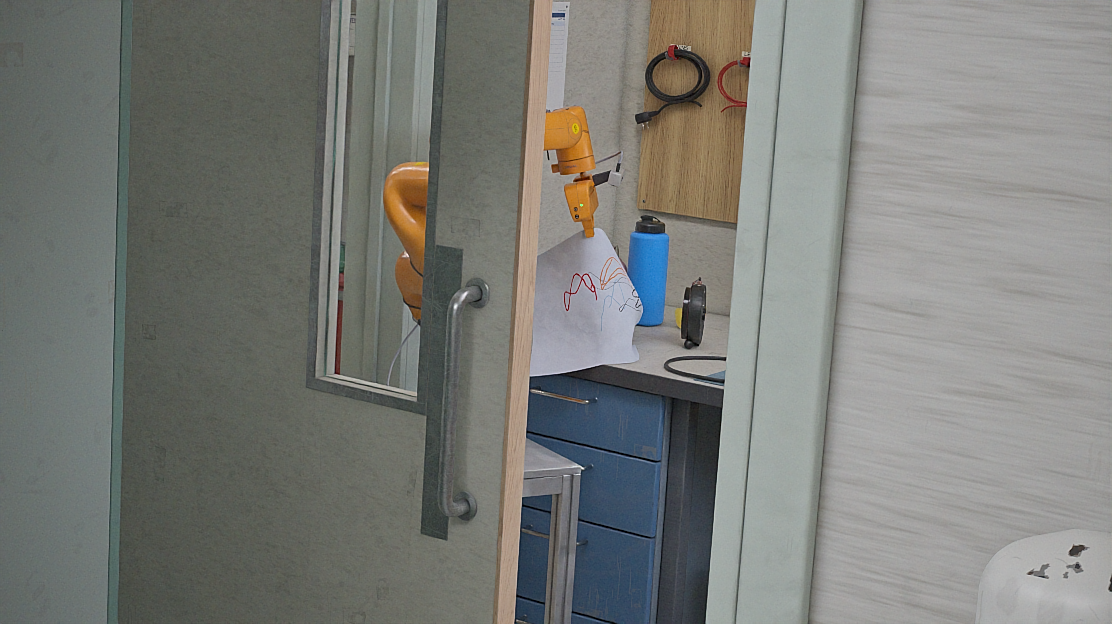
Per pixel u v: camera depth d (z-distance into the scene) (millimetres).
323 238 3144
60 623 2287
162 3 3272
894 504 1138
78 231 2218
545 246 4703
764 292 1156
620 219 4916
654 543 4182
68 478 2263
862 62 1117
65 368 2234
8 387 2171
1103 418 1064
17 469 2200
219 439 3314
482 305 2975
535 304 4320
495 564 3022
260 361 3243
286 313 3199
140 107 3328
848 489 1153
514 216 2928
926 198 1106
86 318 2248
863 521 1150
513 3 2886
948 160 1096
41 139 2155
